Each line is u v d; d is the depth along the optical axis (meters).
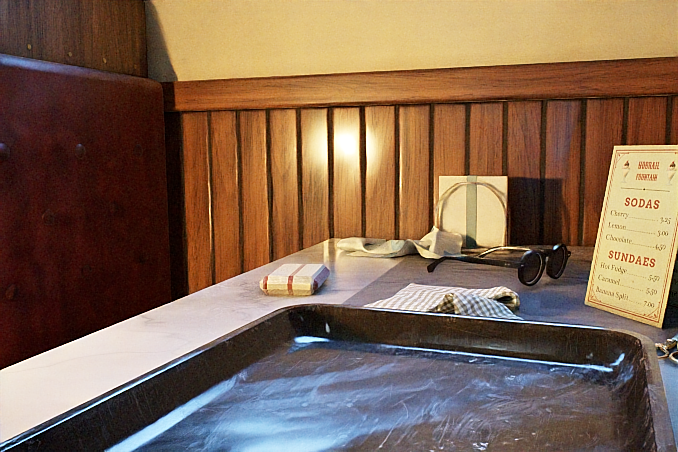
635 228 0.657
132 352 0.561
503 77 1.146
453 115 1.197
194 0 1.336
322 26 1.259
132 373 0.508
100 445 0.359
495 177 1.071
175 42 1.360
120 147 1.184
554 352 0.514
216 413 0.421
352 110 1.255
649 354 0.443
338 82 1.239
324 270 0.836
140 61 1.334
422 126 1.217
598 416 0.409
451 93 1.176
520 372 0.491
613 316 0.659
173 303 0.741
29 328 0.990
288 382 0.476
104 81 1.139
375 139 1.247
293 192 1.311
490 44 1.167
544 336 0.520
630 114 1.106
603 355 0.499
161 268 1.317
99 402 0.369
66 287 1.063
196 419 0.412
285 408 0.428
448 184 1.101
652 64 1.072
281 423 0.404
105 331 0.628
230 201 1.356
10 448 0.314
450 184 1.100
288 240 1.326
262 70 1.307
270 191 1.328
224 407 0.431
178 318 0.674
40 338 1.012
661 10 1.078
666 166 0.632
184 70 1.361
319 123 1.278
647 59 1.074
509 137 1.172
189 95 1.339
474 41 1.175
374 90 1.219
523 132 1.163
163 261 1.323
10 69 0.944
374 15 1.226
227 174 1.352
